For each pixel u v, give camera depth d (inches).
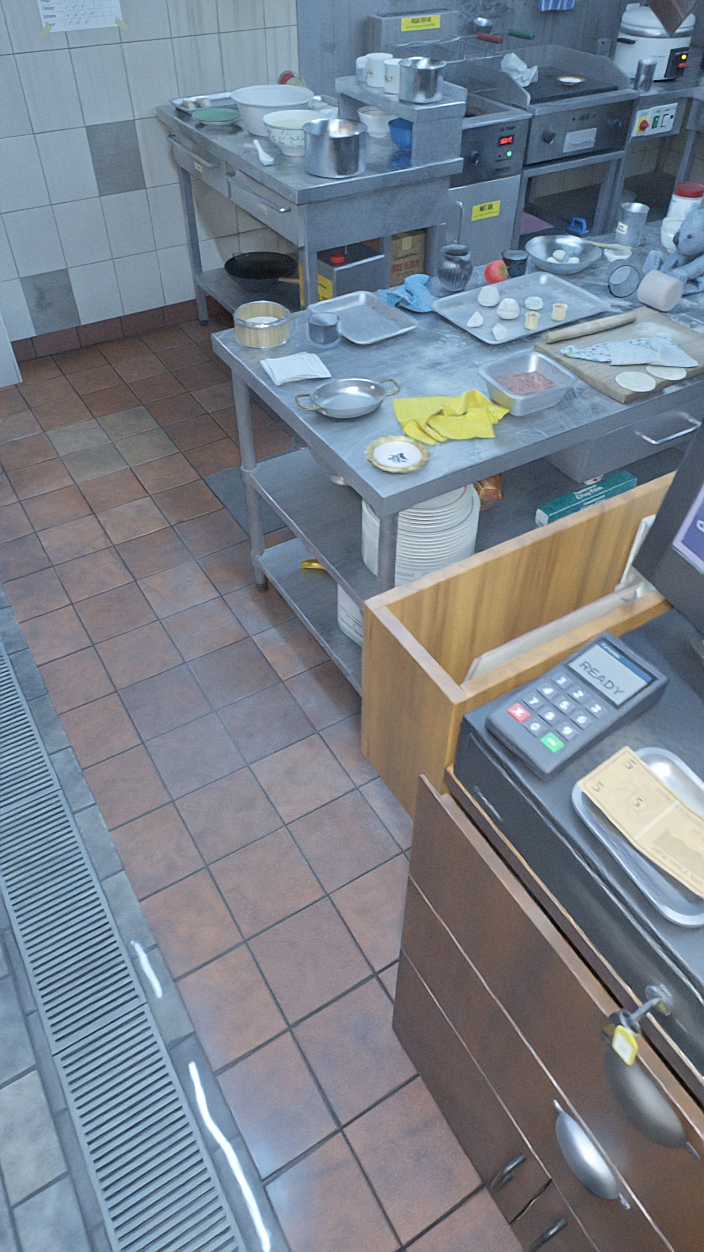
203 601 97.13
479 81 129.45
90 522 108.00
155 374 136.96
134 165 129.98
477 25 141.91
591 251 87.48
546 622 42.60
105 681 88.04
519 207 142.30
